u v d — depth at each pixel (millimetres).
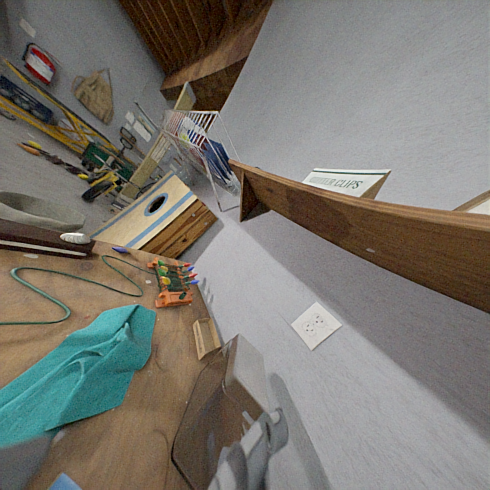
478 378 260
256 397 246
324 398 314
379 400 284
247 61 1214
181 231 672
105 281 373
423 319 288
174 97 3085
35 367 239
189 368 351
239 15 1557
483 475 248
